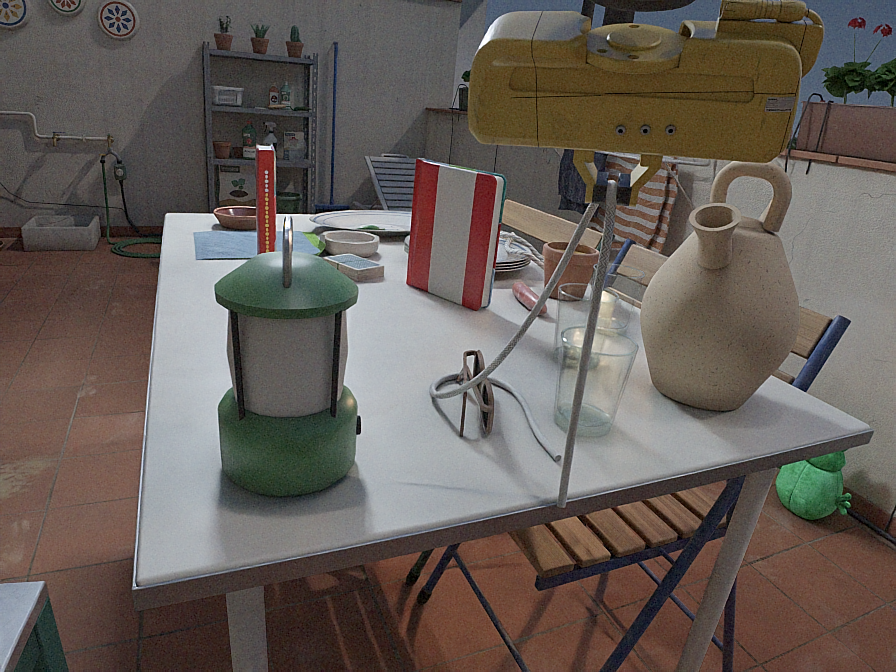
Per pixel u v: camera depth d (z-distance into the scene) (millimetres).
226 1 3741
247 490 442
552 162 3075
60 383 2034
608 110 355
